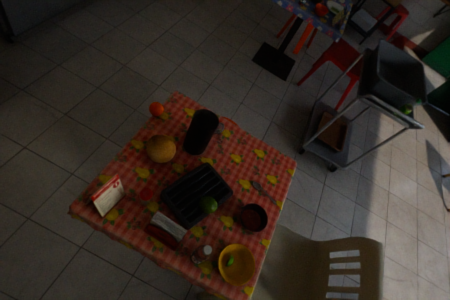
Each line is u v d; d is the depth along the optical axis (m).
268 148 1.303
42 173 1.601
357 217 2.252
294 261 1.411
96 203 0.829
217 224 1.030
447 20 3.871
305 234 2.004
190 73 2.412
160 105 1.140
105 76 2.088
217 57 2.641
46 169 1.619
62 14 2.246
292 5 2.116
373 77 1.749
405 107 1.698
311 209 2.133
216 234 1.010
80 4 2.369
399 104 1.785
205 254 0.821
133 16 2.522
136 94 2.105
